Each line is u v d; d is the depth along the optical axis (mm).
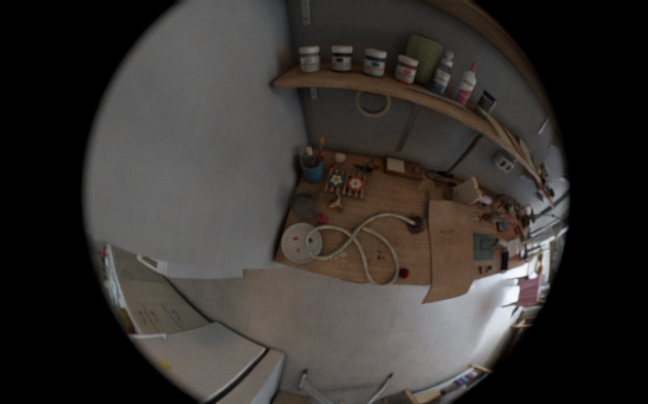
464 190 417
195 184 146
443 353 487
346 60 210
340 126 502
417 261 399
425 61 167
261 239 358
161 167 89
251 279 1029
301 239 454
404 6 90
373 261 414
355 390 433
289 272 1066
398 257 413
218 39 82
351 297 955
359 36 207
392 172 538
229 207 225
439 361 437
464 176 511
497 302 548
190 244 140
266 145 309
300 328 837
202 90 110
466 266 350
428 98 194
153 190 82
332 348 737
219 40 84
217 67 113
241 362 400
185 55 56
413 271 385
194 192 146
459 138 366
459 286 328
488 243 372
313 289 999
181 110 94
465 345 426
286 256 416
